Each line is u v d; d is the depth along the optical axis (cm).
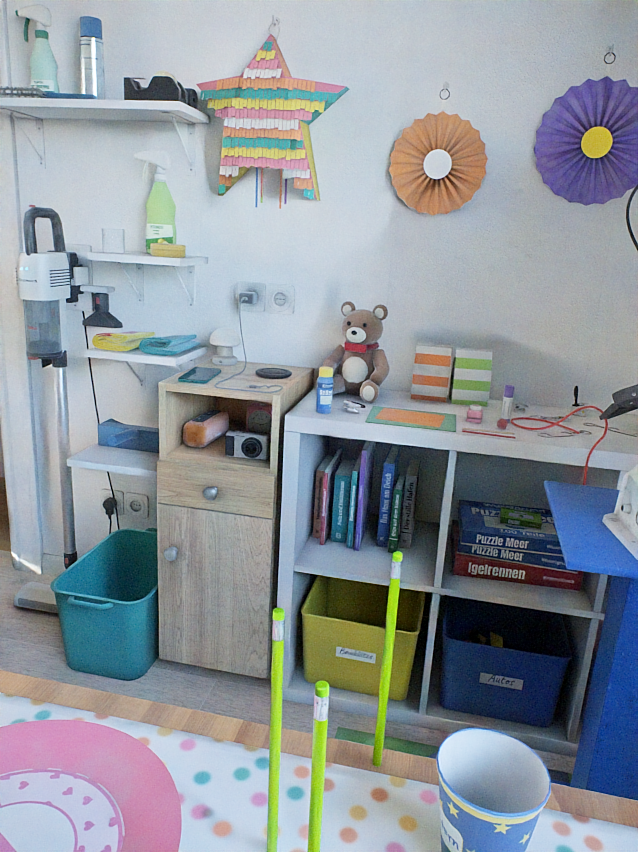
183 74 172.0
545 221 163.0
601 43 150.7
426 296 173.8
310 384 181.6
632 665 107.9
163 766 50.6
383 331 178.6
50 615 200.7
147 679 175.1
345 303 169.2
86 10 172.9
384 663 50.9
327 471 165.5
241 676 178.4
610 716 111.1
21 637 189.4
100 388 201.5
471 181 161.4
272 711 42.0
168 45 170.9
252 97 159.2
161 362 170.7
